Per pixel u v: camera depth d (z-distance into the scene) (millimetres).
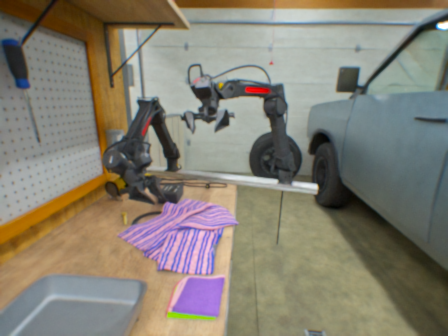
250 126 4179
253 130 4199
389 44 3666
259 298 1621
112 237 713
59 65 716
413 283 1792
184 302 480
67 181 770
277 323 1442
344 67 2045
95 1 750
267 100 978
